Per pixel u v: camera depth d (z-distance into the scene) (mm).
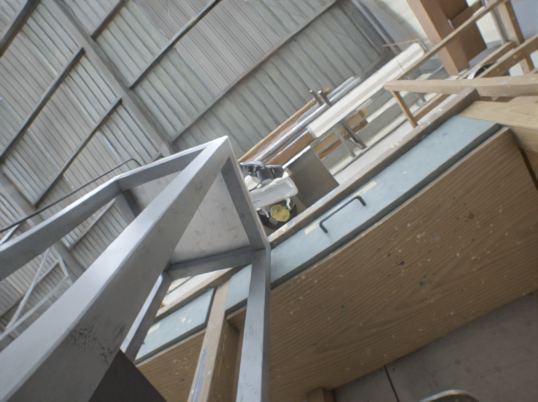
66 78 4839
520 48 709
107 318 146
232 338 653
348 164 2313
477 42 2055
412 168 610
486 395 601
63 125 5105
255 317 479
